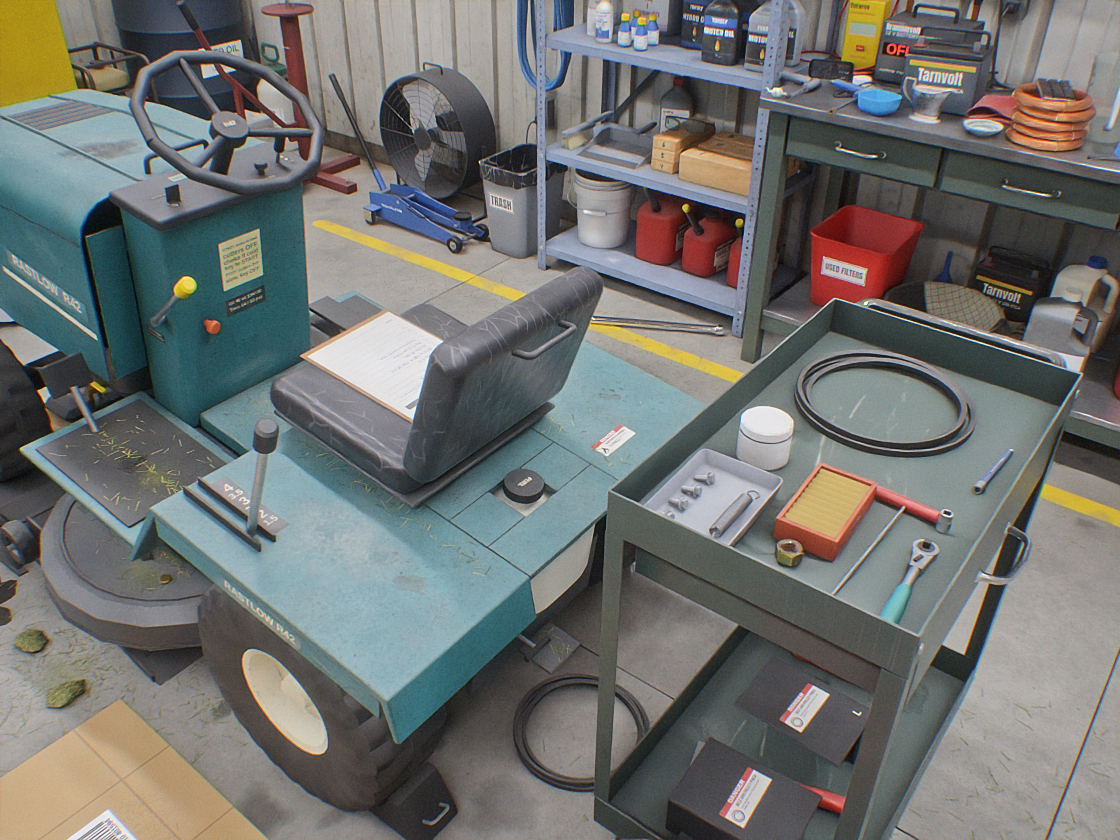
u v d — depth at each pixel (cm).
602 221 364.8
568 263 383.7
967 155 250.5
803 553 125.1
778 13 276.5
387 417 172.0
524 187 366.4
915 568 123.4
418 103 412.8
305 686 160.6
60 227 189.0
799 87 283.3
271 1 471.3
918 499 137.2
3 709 203.5
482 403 158.0
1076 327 286.6
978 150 245.0
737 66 301.8
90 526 208.0
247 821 182.3
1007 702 207.3
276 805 185.5
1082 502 263.2
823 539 125.5
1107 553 246.4
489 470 182.0
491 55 403.4
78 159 200.1
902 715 187.1
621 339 334.3
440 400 148.6
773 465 141.3
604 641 143.1
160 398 215.3
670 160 331.4
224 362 212.0
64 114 222.7
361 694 145.7
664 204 353.3
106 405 225.5
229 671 181.5
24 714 202.5
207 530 162.5
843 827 128.9
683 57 310.2
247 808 184.9
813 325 169.1
